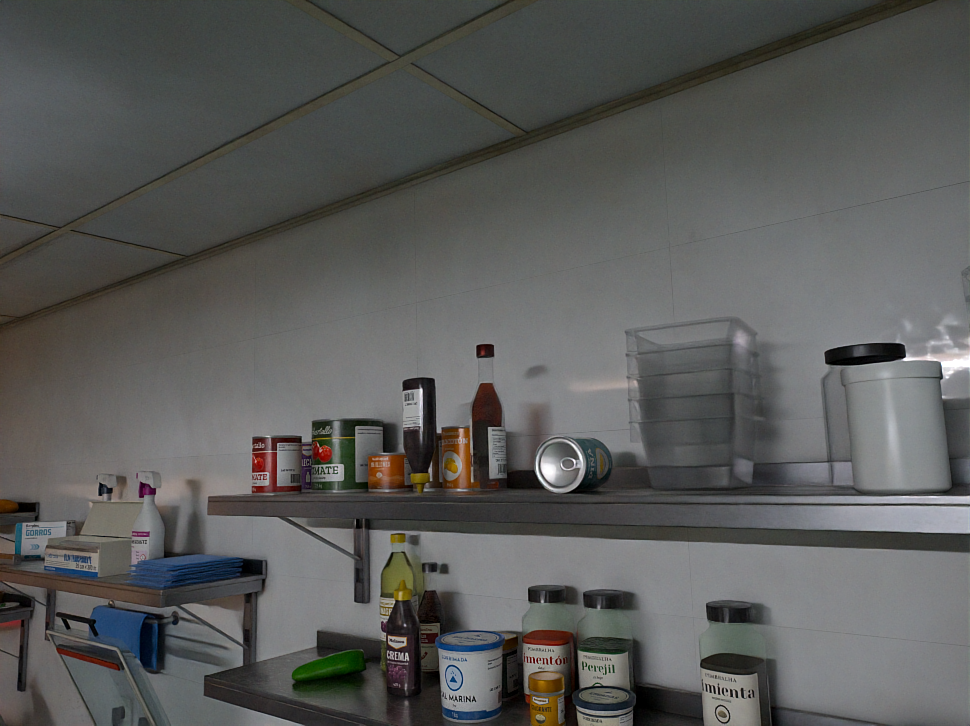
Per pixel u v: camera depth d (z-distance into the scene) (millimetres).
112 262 2248
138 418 2342
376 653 1597
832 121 1123
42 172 1581
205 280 2170
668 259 1269
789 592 1103
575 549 1332
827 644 1065
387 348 1675
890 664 1015
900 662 1008
